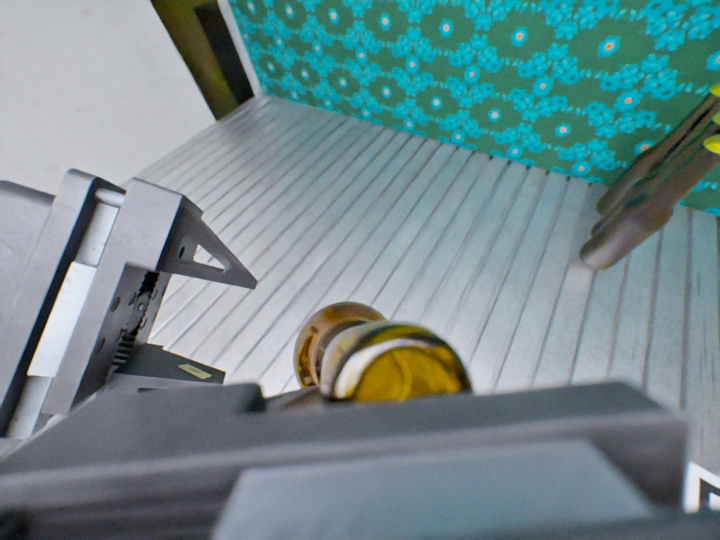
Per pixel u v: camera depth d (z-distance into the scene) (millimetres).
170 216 102
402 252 540
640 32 412
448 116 666
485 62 544
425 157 697
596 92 488
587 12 425
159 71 755
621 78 459
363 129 790
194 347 468
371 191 644
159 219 101
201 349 464
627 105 479
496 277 493
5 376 87
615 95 478
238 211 644
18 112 591
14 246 89
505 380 400
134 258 99
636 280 468
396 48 615
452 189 625
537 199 603
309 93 849
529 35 480
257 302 505
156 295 145
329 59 725
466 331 444
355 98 771
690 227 523
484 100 596
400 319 464
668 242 503
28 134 615
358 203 626
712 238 500
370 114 784
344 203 629
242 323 484
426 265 533
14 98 579
